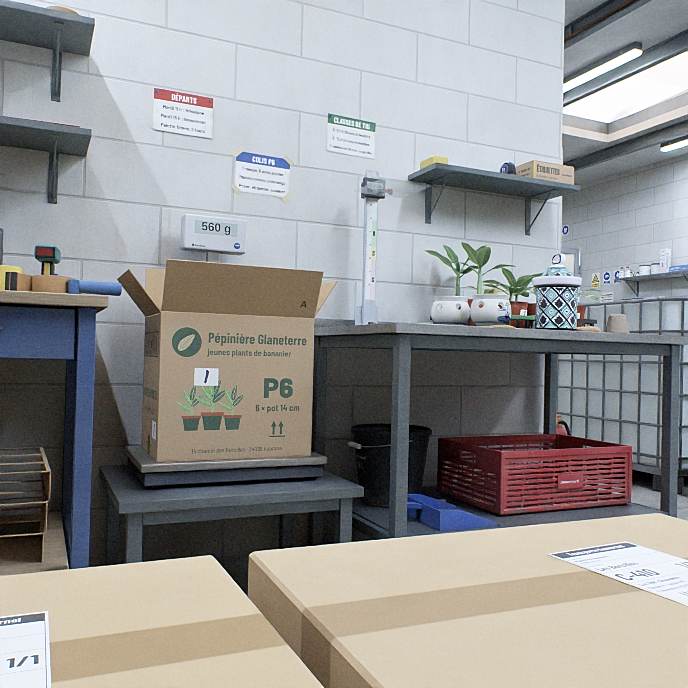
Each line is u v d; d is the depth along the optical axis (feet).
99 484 7.573
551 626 1.426
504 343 7.012
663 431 8.049
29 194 7.292
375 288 8.404
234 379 6.620
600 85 17.434
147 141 7.800
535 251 10.098
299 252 8.560
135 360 7.737
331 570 1.759
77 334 5.332
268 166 8.393
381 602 1.540
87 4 7.540
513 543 2.059
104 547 7.592
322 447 8.378
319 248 8.672
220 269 6.367
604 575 1.774
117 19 7.670
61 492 7.412
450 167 8.637
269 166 8.399
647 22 14.765
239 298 6.567
